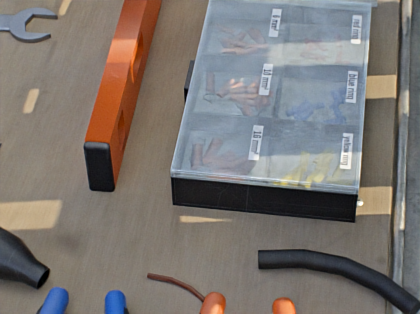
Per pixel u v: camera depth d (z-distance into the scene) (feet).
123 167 2.669
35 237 2.524
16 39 2.995
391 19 3.033
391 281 2.375
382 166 2.659
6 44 2.985
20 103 2.826
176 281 2.418
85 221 2.554
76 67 2.917
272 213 2.555
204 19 3.044
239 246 2.498
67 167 2.671
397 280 2.499
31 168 2.671
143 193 2.611
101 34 3.007
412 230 2.760
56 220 2.557
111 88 2.630
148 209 2.577
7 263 2.372
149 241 2.511
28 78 2.890
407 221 2.780
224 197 2.537
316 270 2.434
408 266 2.683
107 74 2.664
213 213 2.565
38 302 2.399
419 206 2.814
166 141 2.726
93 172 2.562
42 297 2.408
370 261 2.463
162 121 2.774
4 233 2.403
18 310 2.385
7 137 2.744
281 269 2.452
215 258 2.475
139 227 2.540
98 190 2.609
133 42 2.743
